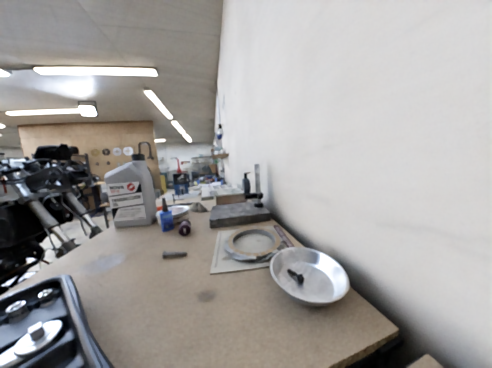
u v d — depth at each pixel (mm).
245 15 623
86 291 227
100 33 1308
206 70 2042
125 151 3897
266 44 454
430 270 137
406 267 157
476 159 104
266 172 569
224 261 288
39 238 1021
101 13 1127
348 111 212
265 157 564
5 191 740
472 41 96
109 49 1510
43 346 122
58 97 2323
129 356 141
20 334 132
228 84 1252
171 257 313
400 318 164
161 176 4432
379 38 160
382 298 185
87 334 124
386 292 180
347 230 234
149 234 432
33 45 1308
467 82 103
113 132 3786
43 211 803
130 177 472
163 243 374
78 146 3631
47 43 1317
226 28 1097
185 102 3027
